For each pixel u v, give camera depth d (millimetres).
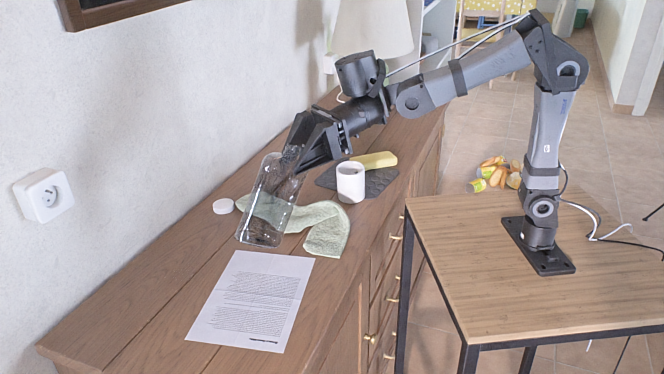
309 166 824
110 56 885
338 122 801
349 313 1036
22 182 756
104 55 872
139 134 988
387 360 1611
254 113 1408
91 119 870
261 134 1469
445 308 2042
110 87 897
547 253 950
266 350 800
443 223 1064
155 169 1052
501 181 2858
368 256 1035
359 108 845
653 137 3444
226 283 945
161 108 1036
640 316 815
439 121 1665
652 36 3503
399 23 1492
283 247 1041
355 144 1479
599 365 1776
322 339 826
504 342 799
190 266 993
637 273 908
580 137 3472
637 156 3198
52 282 853
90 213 905
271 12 1398
